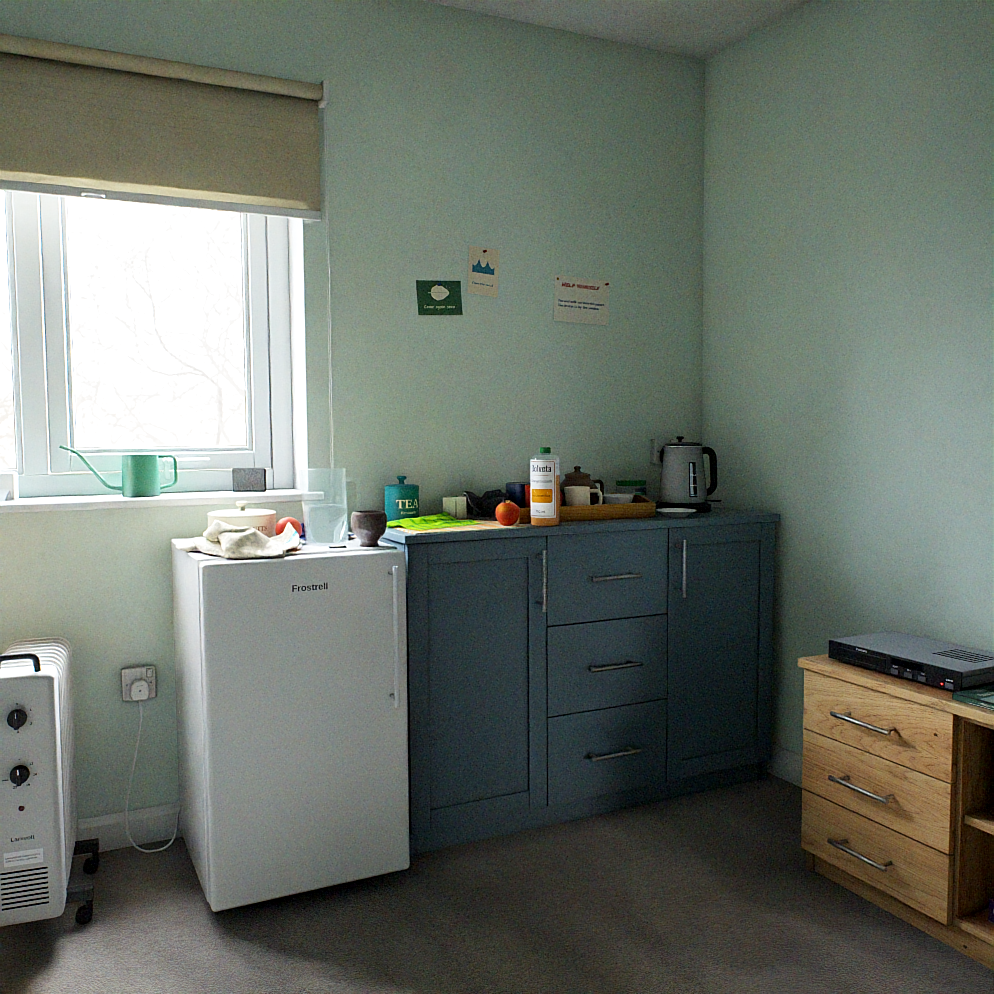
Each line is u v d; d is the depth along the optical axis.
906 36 2.505
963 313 2.384
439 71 2.816
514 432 3.004
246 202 2.574
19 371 2.517
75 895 2.132
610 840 2.568
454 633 2.471
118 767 2.537
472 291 2.902
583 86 3.036
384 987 1.895
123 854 2.500
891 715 2.110
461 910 2.198
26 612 2.414
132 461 2.520
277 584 2.127
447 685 2.471
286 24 2.609
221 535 2.160
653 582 2.735
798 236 2.881
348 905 2.224
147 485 2.534
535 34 2.948
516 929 2.112
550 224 3.014
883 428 2.621
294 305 2.775
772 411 3.011
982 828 1.951
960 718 1.974
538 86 2.964
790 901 2.230
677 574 2.771
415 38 2.776
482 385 2.944
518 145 2.947
